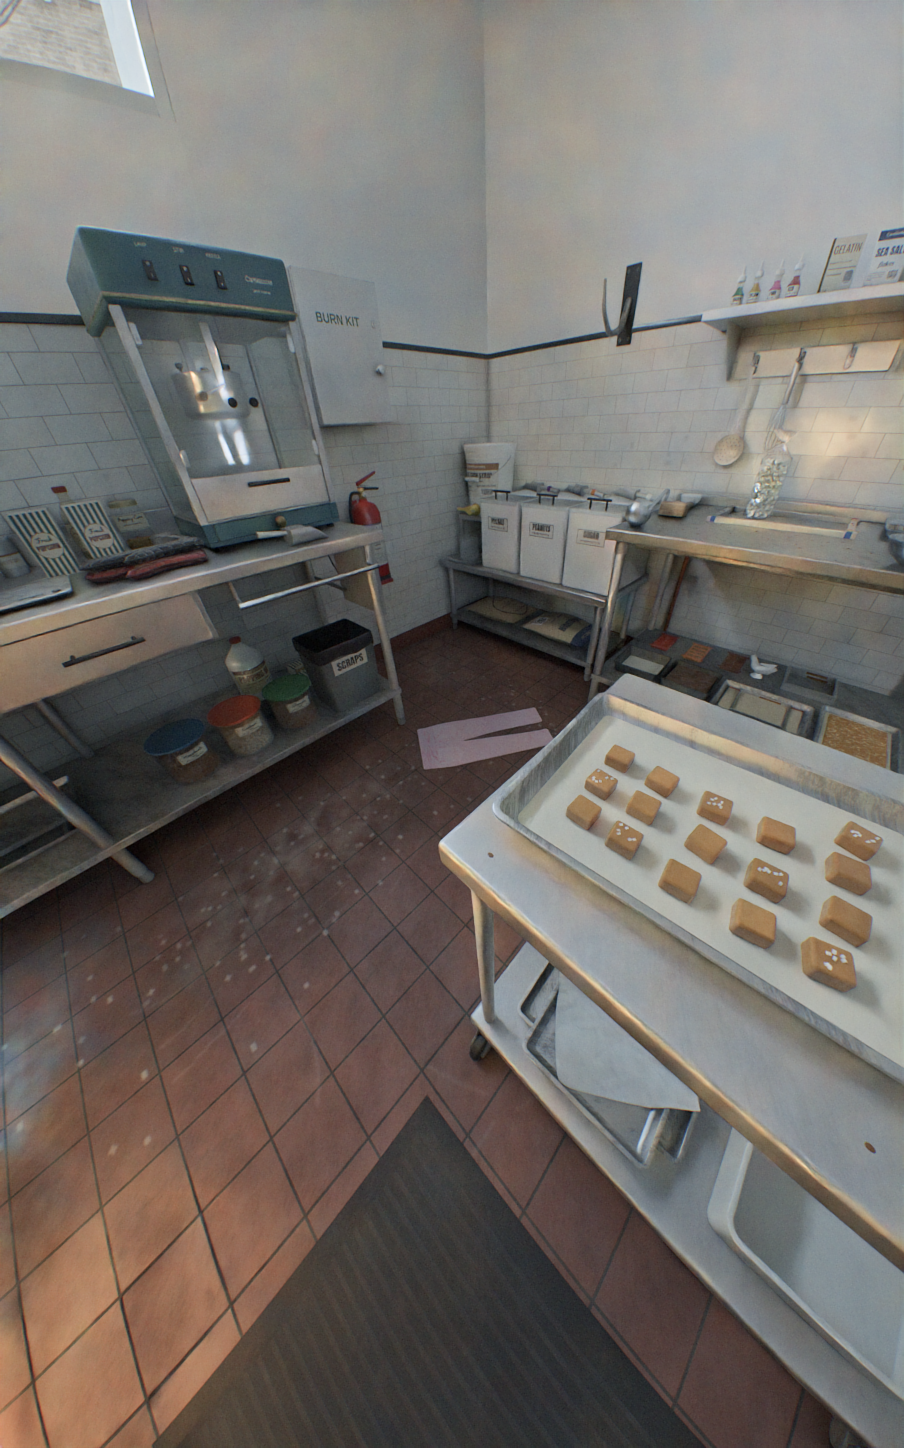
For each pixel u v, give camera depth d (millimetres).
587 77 1256
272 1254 620
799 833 327
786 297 1123
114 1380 502
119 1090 801
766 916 259
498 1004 764
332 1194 680
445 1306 571
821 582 1529
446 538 2367
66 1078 815
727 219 1221
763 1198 536
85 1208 656
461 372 1969
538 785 383
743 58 1015
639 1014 234
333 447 1668
